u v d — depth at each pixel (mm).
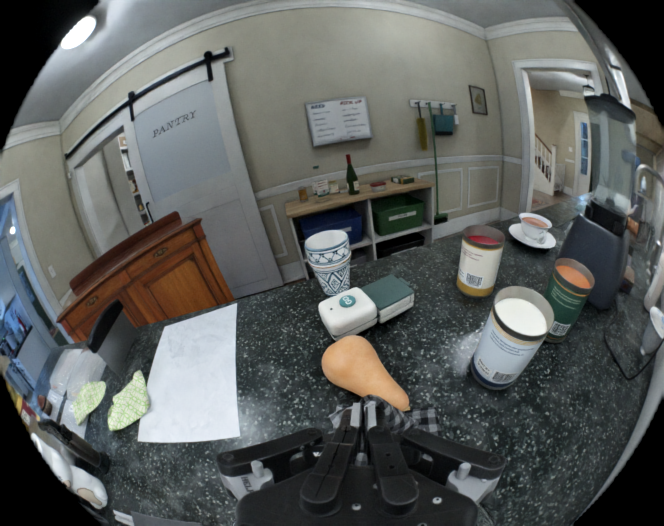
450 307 332
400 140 1791
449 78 1536
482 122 1843
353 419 111
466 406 189
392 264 474
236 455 64
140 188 1304
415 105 1628
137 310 819
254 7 823
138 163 1201
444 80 1543
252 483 53
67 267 960
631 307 133
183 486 118
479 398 191
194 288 1104
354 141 1712
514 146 1861
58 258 833
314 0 900
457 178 2118
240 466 58
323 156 1717
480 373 204
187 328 394
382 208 2007
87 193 1173
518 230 476
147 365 302
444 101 1663
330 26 1118
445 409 195
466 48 1340
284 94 1384
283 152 1620
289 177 1731
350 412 128
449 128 1779
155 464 133
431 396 215
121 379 261
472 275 317
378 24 1155
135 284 803
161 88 970
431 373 243
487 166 2128
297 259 2104
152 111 1047
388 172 1918
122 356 306
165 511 70
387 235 1802
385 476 52
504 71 1368
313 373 278
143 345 353
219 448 181
